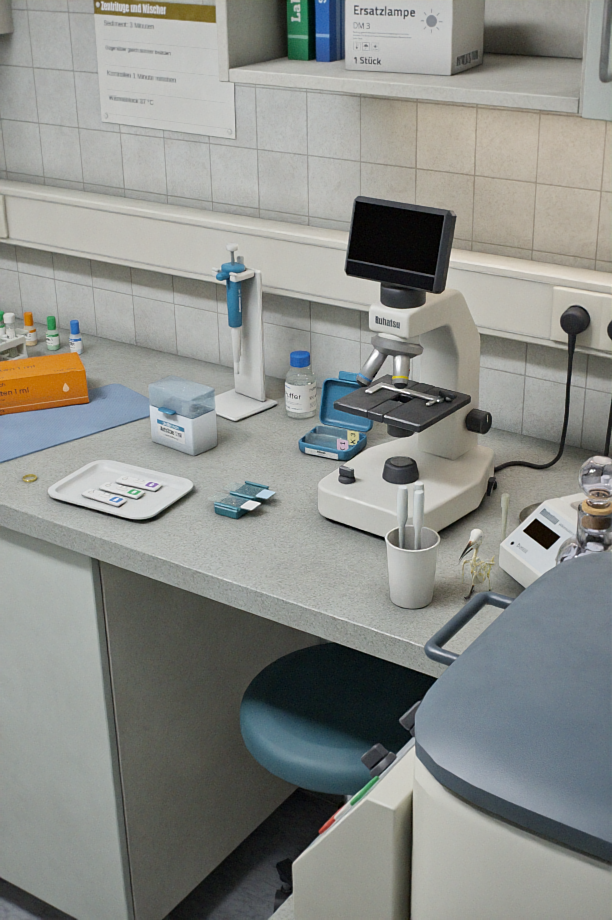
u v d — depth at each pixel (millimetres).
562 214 1859
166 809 2116
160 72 2171
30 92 2358
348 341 2158
